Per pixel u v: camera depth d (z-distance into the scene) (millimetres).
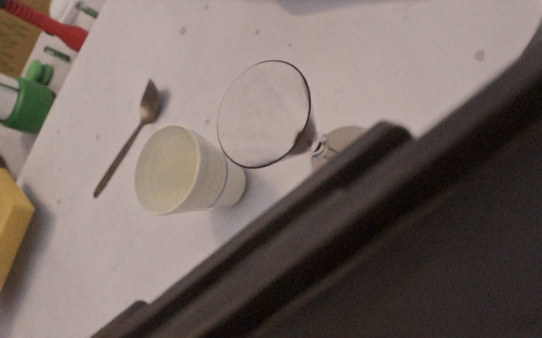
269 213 56
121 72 548
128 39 558
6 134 823
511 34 277
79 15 755
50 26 641
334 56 357
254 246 53
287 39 393
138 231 451
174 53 491
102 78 573
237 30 437
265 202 362
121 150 503
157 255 425
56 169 587
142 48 533
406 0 330
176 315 56
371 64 334
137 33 549
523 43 271
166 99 479
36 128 702
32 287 553
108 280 461
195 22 482
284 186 355
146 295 420
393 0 337
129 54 548
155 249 429
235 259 54
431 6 316
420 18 319
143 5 557
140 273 433
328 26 369
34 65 740
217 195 331
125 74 542
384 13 339
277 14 409
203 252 390
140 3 563
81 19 746
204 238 394
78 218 525
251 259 53
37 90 689
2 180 561
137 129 494
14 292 580
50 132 625
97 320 456
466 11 299
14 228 515
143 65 522
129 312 69
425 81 305
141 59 528
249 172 381
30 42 1965
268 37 408
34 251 571
